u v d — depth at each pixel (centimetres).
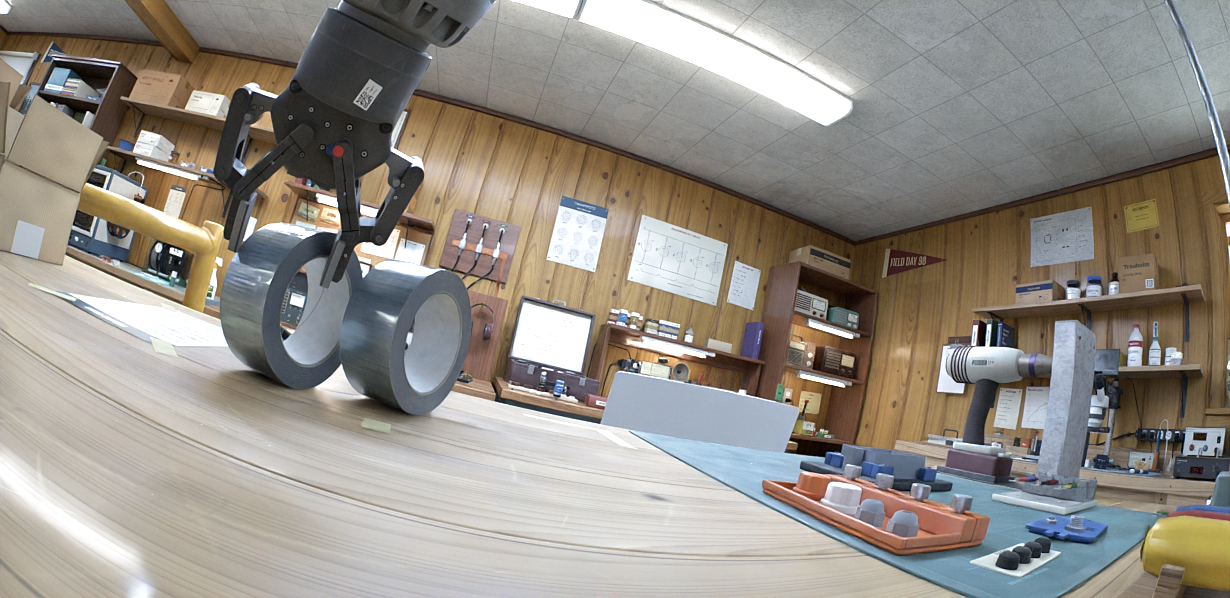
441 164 275.7
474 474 23.7
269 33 215.7
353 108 23.0
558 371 261.5
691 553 18.8
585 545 17.6
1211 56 57.0
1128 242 138.9
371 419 28.3
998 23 113.5
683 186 317.9
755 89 195.8
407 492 17.9
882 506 25.0
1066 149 153.1
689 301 311.5
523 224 286.5
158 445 11.4
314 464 17.0
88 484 6.8
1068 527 21.8
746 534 22.8
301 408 24.8
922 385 259.5
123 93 198.1
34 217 25.2
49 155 25.4
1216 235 87.2
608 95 243.9
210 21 199.0
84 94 179.6
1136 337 121.3
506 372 254.8
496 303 261.9
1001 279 218.1
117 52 204.9
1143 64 85.6
